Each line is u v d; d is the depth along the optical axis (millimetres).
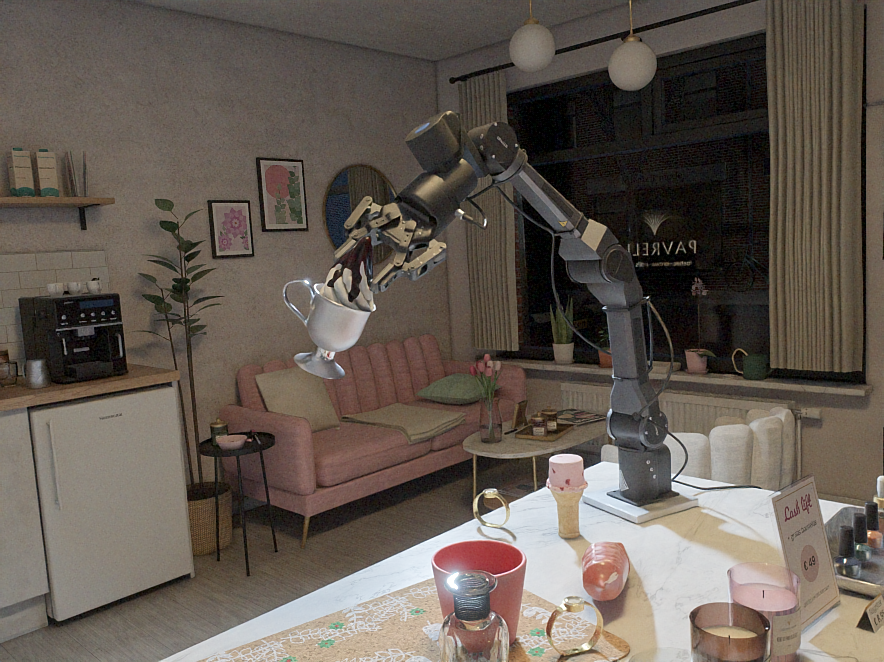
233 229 3963
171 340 3484
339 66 4456
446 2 3839
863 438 3478
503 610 812
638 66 3121
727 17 3679
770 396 3751
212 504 3479
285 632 900
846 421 3520
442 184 969
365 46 4565
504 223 4505
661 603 923
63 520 2821
